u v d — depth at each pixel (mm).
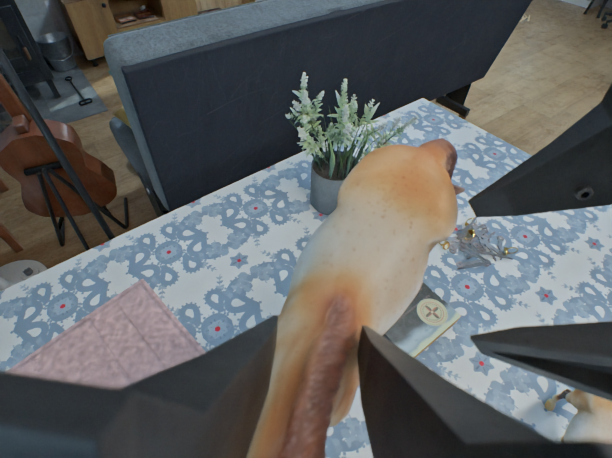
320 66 1068
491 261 596
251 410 77
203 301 544
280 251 609
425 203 130
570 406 442
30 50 2248
